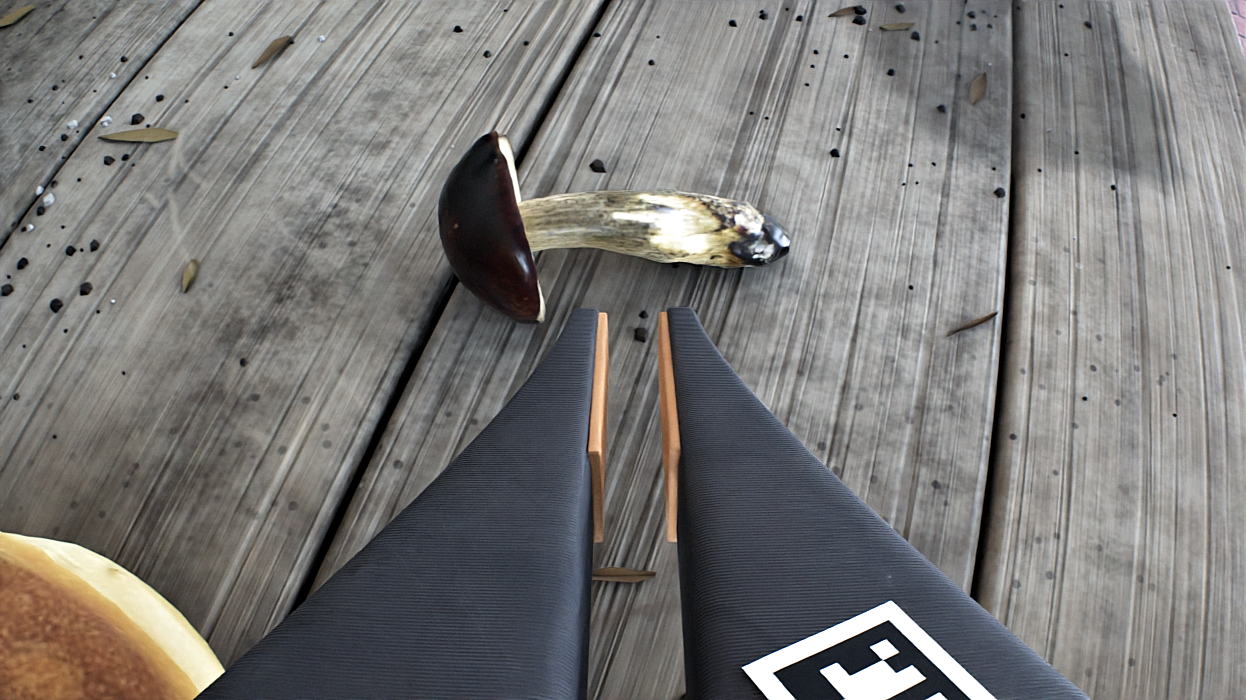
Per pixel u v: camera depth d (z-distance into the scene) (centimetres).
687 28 20.5
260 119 18.4
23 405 14.5
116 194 17.2
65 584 7.8
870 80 20.0
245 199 17.2
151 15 20.3
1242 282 17.8
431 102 18.8
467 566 7.2
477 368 15.5
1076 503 14.8
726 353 15.9
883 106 19.6
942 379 15.9
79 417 14.5
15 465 13.9
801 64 20.1
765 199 17.8
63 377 14.9
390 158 17.9
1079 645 13.4
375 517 14.0
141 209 17.0
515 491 8.2
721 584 7.0
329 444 14.6
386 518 14.0
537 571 7.2
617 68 19.6
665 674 13.0
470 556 7.3
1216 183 19.4
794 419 15.3
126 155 17.6
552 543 7.5
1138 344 16.6
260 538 13.7
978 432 15.4
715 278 16.8
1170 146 19.9
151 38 19.8
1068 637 13.5
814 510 7.8
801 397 15.6
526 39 20.0
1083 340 16.6
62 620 7.4
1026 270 17.4
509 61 19.6
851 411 15.5
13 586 7.4
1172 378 16.3
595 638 13.2
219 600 13.1
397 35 19.9
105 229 16.7
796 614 6.6
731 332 16.2
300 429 14.7
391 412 15.5
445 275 16.5
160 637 8.4
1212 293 17.5
